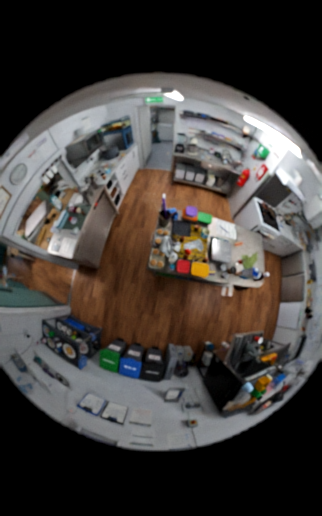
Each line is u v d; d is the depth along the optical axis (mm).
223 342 1715
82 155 954
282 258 2119
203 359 1592
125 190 2301
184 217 1225
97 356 1447
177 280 2037
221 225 1280
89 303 1936
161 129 2694
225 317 1867
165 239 1149
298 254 1415
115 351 1338
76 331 1354
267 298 1906
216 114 715
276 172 755
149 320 1884
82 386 627
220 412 343
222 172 2225
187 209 1173
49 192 2130
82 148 832
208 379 1009
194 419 336
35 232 1345
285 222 1324
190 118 1017
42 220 1350
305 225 1137
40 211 1344
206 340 1777
